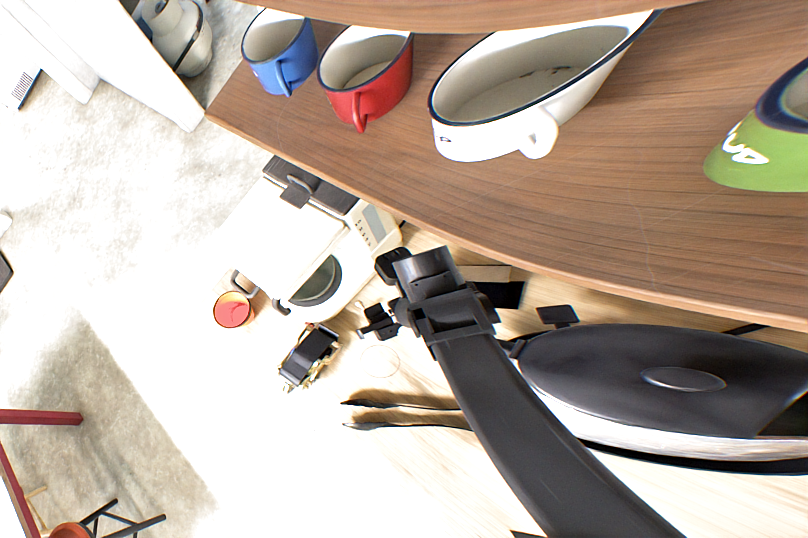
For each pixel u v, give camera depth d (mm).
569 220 454
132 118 2918
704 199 431
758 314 410
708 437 576
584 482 430
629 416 586
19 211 3516
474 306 516
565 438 444
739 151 402
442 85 476
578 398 600
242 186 2261
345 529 1648
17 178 3645
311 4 299
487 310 520
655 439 624
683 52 464
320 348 932
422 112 544
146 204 2658
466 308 520
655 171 445
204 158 2460
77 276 2903
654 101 460
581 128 471
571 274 443
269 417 1905
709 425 571
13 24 2724
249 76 715
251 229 812
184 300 2318
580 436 716
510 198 477
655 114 456
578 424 657
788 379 566
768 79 443
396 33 541
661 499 726
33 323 3077
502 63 487
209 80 2571
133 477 2265
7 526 1677
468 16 245
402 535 1553
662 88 461
